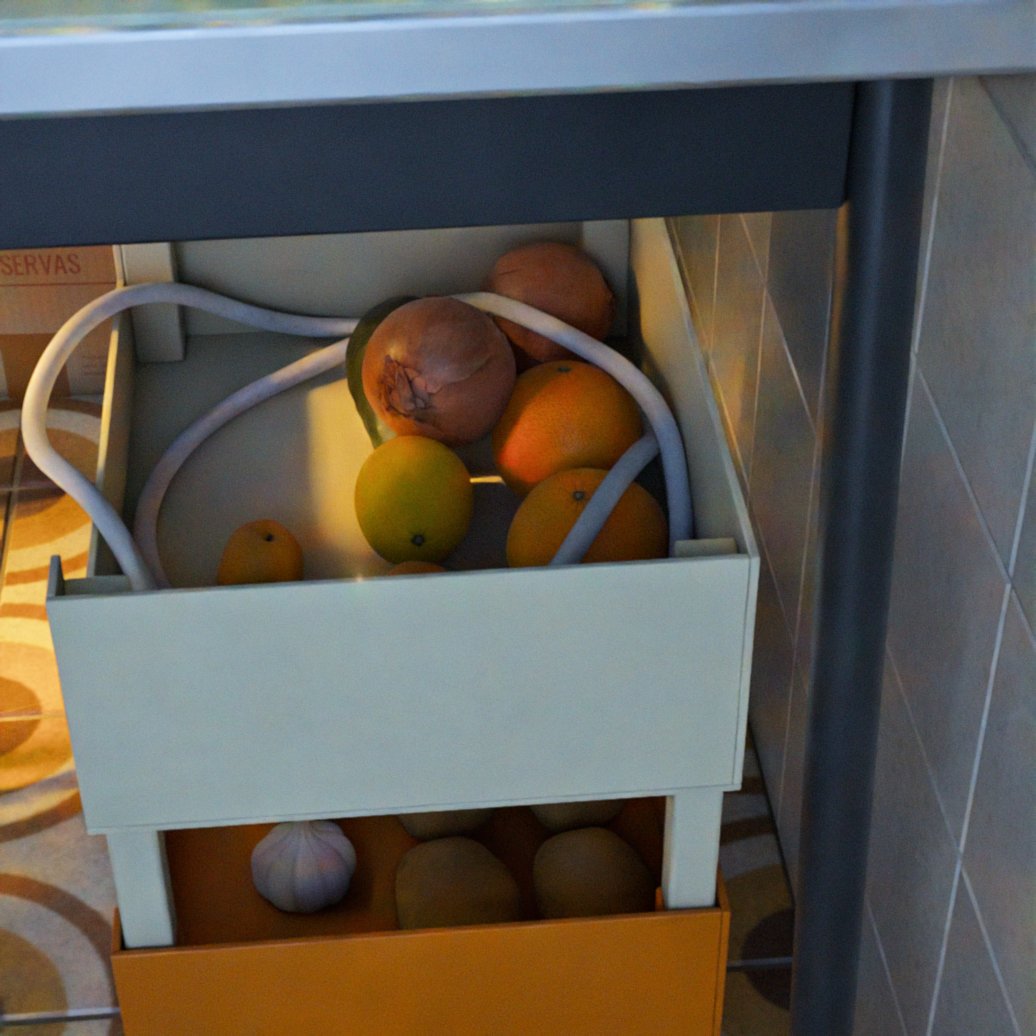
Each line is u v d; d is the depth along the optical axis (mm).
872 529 662
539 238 1183
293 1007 989
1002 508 802
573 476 982
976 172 810
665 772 916
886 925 1033
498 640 861
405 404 1023
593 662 873
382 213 587
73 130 563
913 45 515
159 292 1131
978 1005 878
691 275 1518
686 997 1010
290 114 566
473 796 914
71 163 569
